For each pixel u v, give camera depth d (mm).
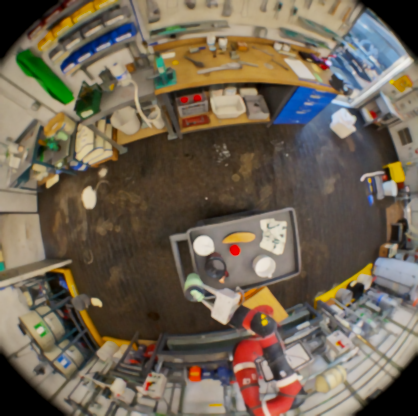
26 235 1632
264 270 845
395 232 1494
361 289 1401
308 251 1646
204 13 492
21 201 1232
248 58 810
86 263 1631
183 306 1618
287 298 1621
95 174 1678
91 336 1378
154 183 1674
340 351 576
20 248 1616
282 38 720
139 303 1615
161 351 1207
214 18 543
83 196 1667
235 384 974
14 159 701
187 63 805
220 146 1692
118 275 1629
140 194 1669
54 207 1659
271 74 803
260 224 866
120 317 1601
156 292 1624
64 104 869
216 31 702
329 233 1655
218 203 1667
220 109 1534
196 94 1537
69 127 1150
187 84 807
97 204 1663
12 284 589
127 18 320
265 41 789
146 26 509
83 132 1192
